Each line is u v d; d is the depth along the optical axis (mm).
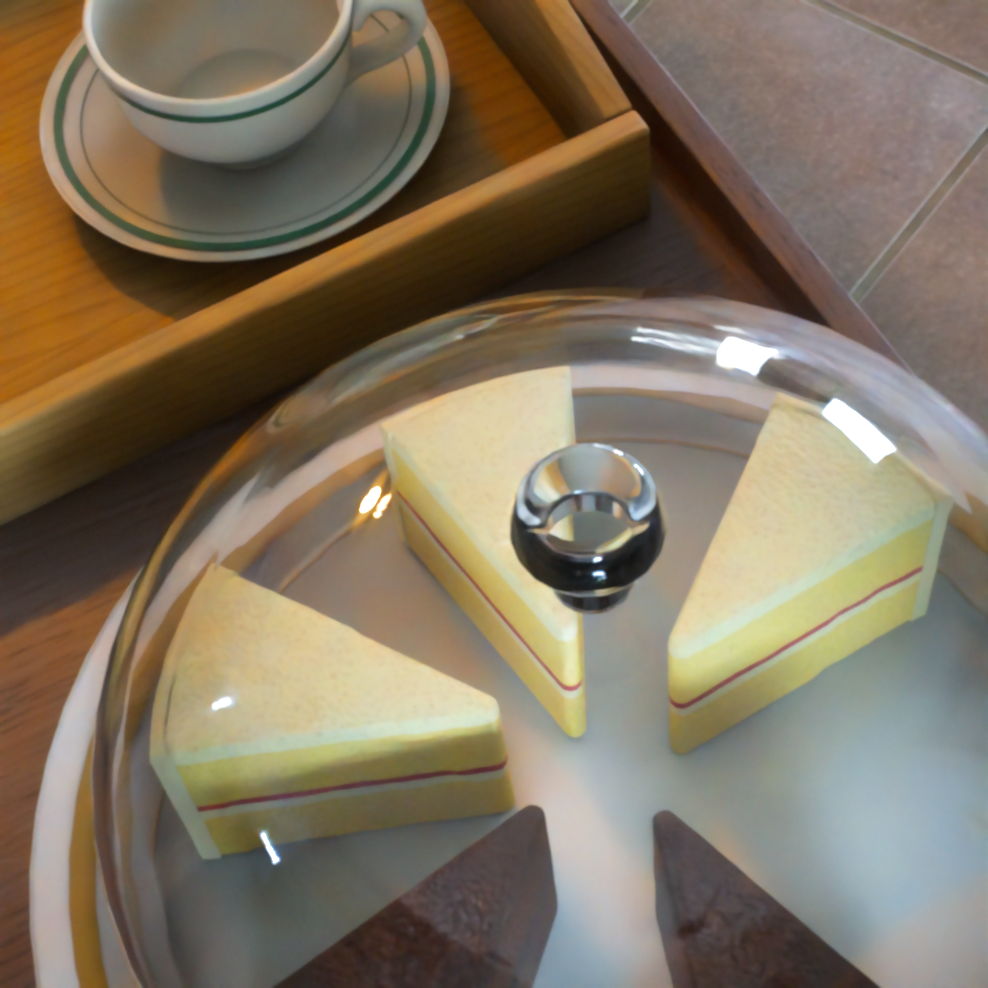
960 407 1491
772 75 1675
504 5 731
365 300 680
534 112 740
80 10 787
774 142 1637
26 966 596
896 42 1684
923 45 1678
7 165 748
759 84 1671
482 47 759
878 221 1587
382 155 716
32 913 533
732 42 1697
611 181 696
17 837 618
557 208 693
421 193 725
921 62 1668
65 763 556
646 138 688
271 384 689
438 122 716
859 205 1597
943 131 1628
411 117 722
